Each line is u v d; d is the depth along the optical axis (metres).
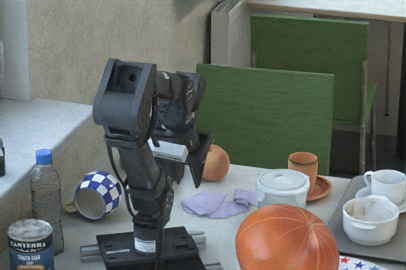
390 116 4.792
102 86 1.806
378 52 5.690
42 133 2.247
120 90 1.830
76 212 2.234
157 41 3.320
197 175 2.172
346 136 4.513
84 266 2.011
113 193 2.182
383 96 5.041
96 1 2.791
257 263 1.783
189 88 2.033
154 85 1.854
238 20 3.910
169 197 1.978
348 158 4.289
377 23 6.216
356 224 2.081
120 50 3.001
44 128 2.274
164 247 1.994
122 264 1.952
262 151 2.921
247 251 1.800
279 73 2.890
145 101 1.797
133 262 1.958
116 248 1.995
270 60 3.475
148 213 2.003
